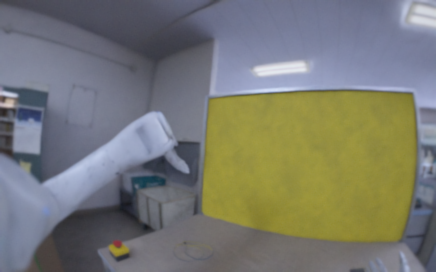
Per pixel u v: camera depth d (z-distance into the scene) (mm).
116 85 2537
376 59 2036
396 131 609
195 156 2545
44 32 1262
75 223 1648
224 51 2850
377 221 608
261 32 2187
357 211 688
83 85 2025
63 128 1800
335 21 1576
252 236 884
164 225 1789
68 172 270
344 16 1425
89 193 295
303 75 3433
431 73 1492
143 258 573
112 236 1669
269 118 1017
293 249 710
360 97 737
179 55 2840
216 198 1157
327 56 2468
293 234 861
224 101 1195
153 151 373
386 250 470
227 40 2492
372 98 696
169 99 2837
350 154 752
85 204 2041
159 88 3040
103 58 2250
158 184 2517
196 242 782
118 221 2117
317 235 787
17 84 1089
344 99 788
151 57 3081
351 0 1129
